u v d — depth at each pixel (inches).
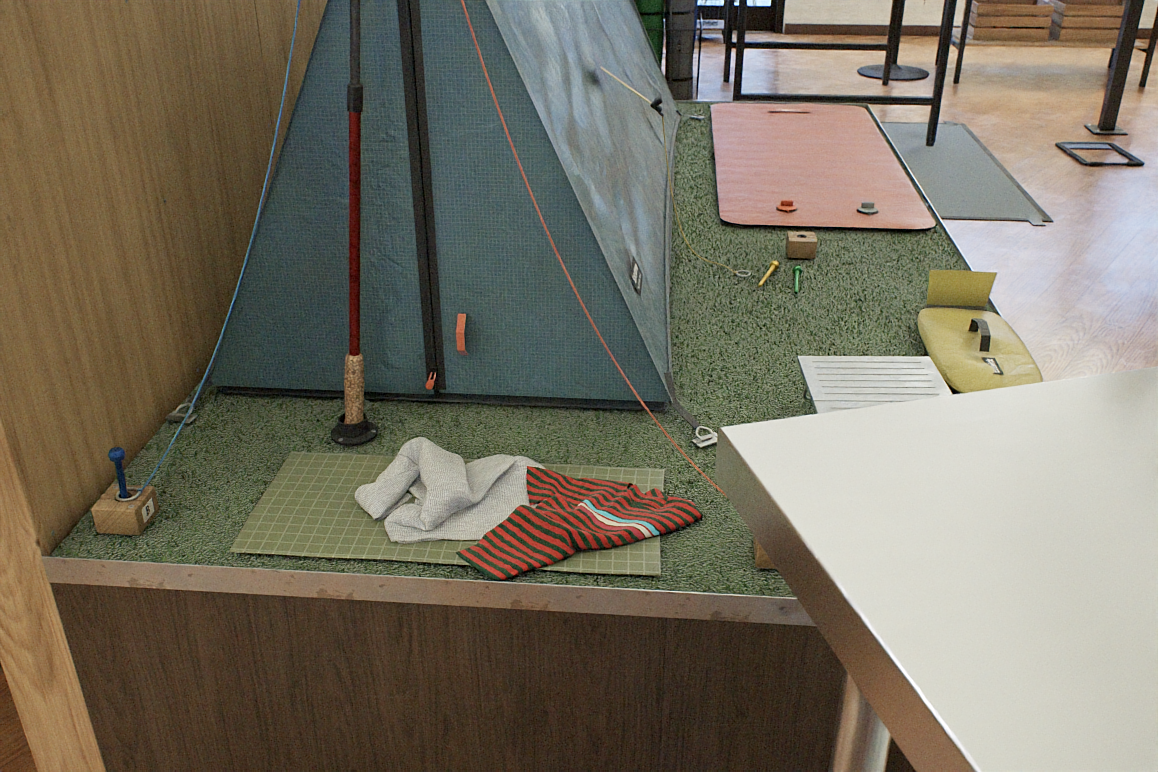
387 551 54.32
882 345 76.05
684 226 98.58
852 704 30.22
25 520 53.02
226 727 58.66
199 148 70.43
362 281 64.33
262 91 80.75
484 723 56.78
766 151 118.07
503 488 58.27
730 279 87.12
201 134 70.64
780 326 79.04
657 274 78.45
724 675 53.72
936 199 160.01
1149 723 19.82
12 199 50.68
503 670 54.88
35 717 59.64
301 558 54.28
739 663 53.26
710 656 53.21
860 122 129.71
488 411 67.76
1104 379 31.99
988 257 139.26
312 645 55.24
